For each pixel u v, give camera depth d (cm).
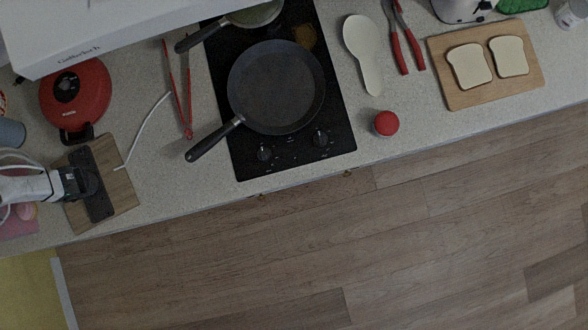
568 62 117.2
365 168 208.0
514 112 116.7
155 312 205.9
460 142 206.8
